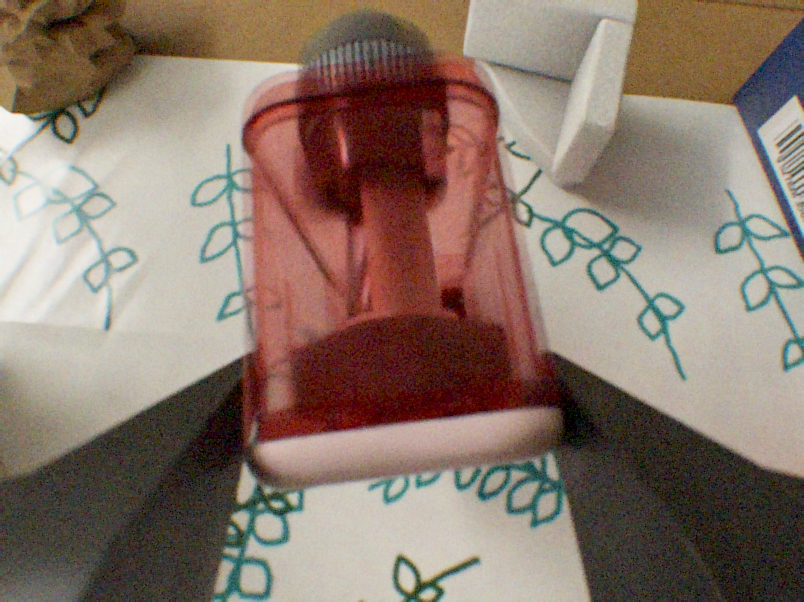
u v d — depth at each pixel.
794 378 0.231
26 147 0.260
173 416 0.074
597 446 0.073
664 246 0.252
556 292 0.242
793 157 0.246
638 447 0.067
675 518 0.053
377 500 0.210
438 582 0.200
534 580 0.202
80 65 0.247
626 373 0.229
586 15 0.223
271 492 0.209
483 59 0.262
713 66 0.291
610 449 0.068
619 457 0.065
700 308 0.242
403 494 0.211
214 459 0.076
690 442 0.068
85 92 0.257
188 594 0.066
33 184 0.253
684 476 0.060
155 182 0.255
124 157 0.259
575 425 0.082
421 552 0.204
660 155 0.269
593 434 0.074
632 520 0.061
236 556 0.201
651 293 0.243
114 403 0.219
